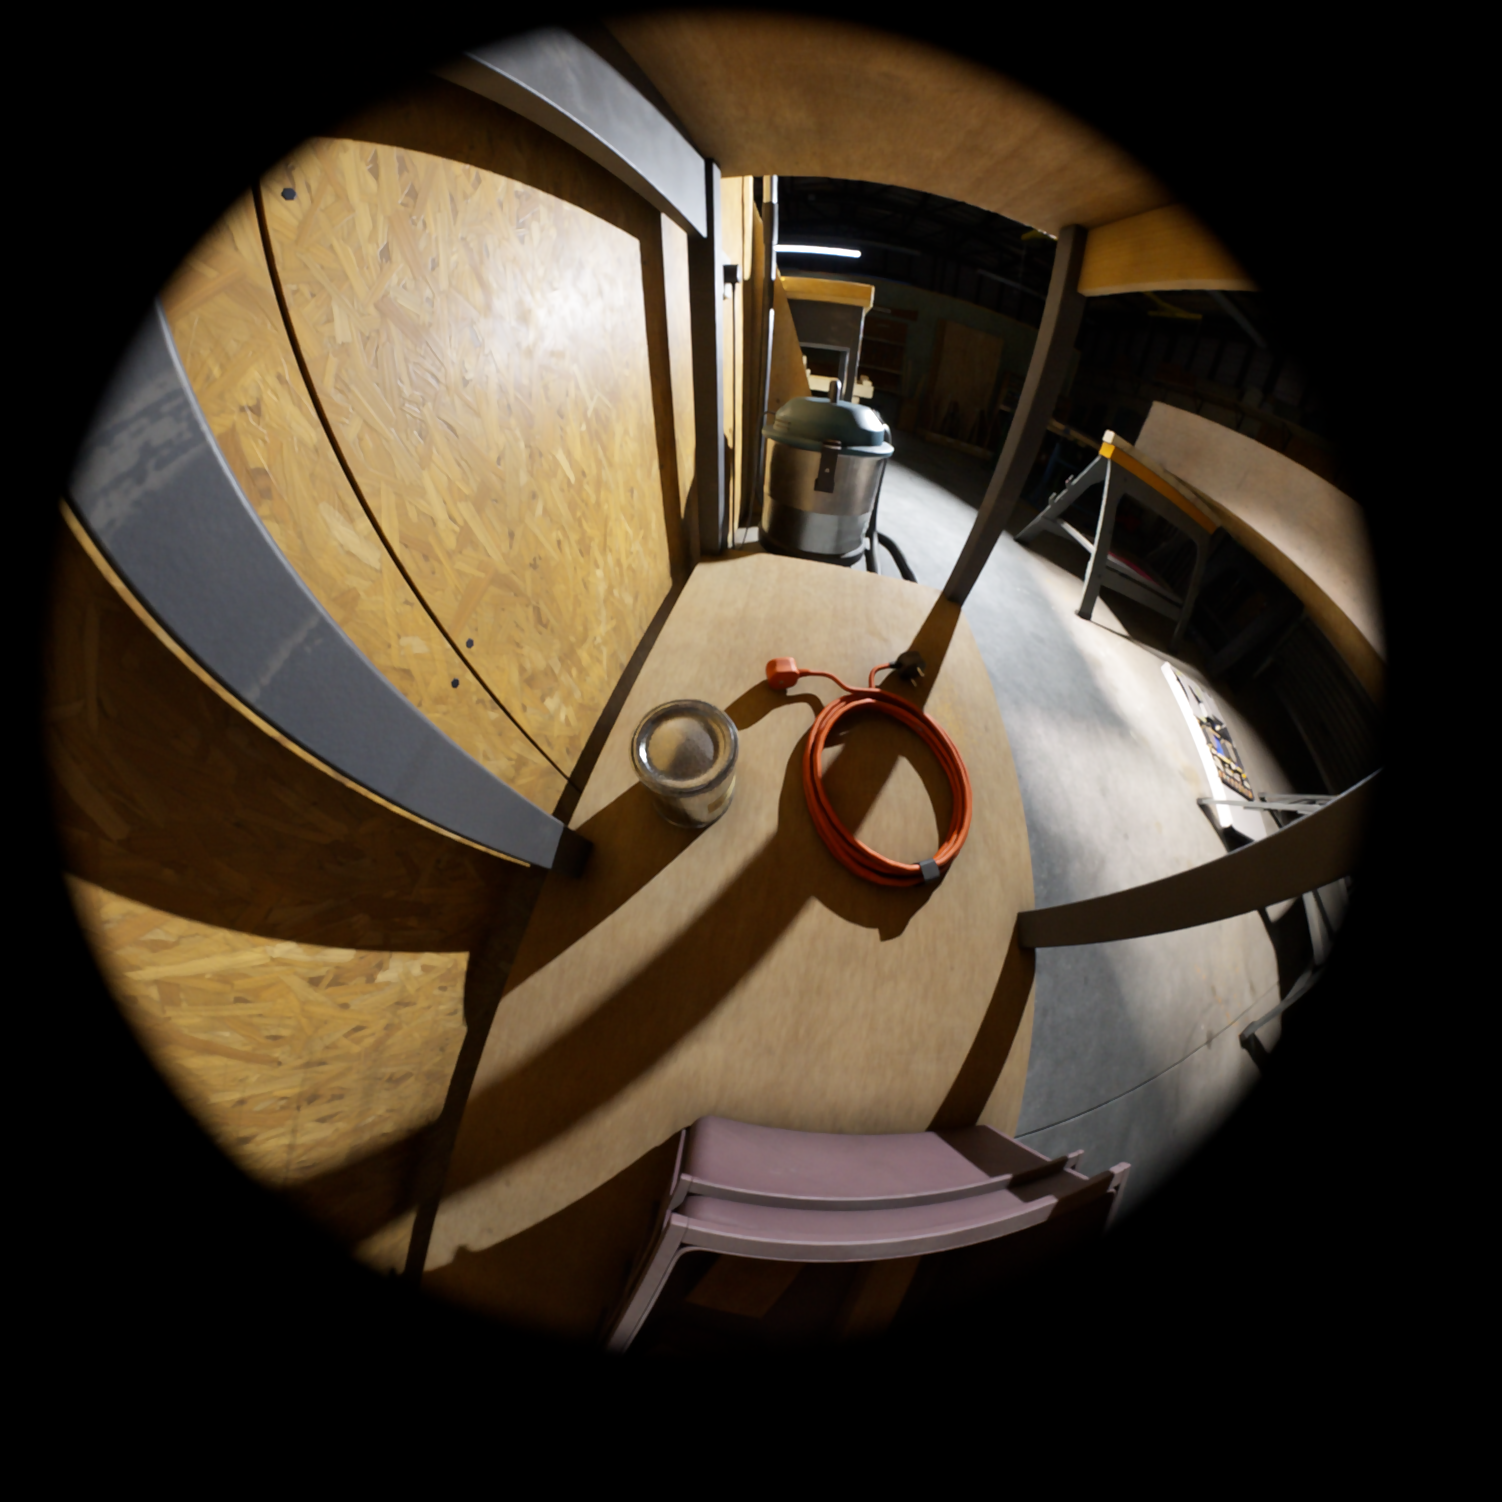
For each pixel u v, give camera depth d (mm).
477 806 143
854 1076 148
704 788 233
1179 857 286
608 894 261
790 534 818
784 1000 200
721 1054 171
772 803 316
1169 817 356
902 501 1441
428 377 101
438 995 154
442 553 158
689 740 258
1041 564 1129
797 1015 190
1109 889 321
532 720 283
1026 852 249
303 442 58
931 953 208
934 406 3159
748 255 483
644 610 495
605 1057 166
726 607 508
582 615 335
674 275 264
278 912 60
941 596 535
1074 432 1245
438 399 113
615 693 452
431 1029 136
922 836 281
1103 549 731
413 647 152
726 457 776
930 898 241
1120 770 473
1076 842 402
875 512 992
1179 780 403
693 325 301
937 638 462
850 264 3211
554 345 171
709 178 128
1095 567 772
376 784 86
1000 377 2557
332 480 79
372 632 123
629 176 77
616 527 359
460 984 181
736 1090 149
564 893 259
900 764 334
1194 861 258
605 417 271
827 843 281
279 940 55
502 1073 141
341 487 84
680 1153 93
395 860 142
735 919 247
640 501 398
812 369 3042
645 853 286
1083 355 2298
